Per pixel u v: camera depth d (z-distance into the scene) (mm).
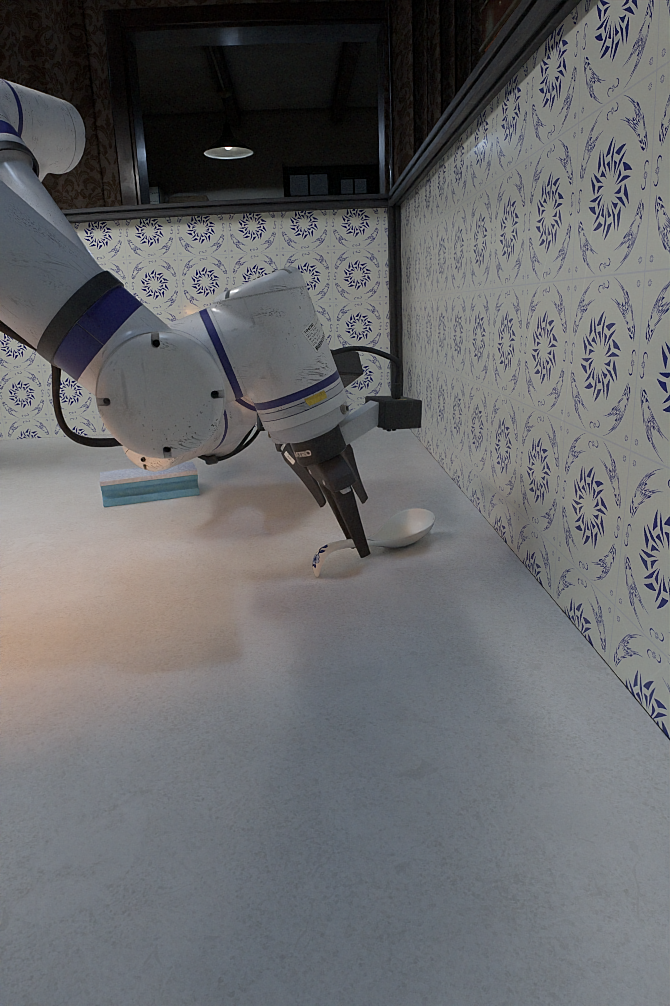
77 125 1012
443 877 335
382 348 1670
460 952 293
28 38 1946
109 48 2015
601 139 485
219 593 700
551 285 611
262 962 292
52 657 578
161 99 4455
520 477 741
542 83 594
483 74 687
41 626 638
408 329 1527
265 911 320
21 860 354
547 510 658
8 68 1995
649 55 405
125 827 378
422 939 301
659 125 402
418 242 1325
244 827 376
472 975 282
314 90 4443
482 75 691
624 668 499
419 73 2055
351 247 1594
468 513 932
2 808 394
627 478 481
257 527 911
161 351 473
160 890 334
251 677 535
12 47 1968
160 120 4808
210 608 665
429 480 1116
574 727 452
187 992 279
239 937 306
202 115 4817
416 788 402
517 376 732
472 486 976
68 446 1566
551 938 297
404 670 536
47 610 674
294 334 636
